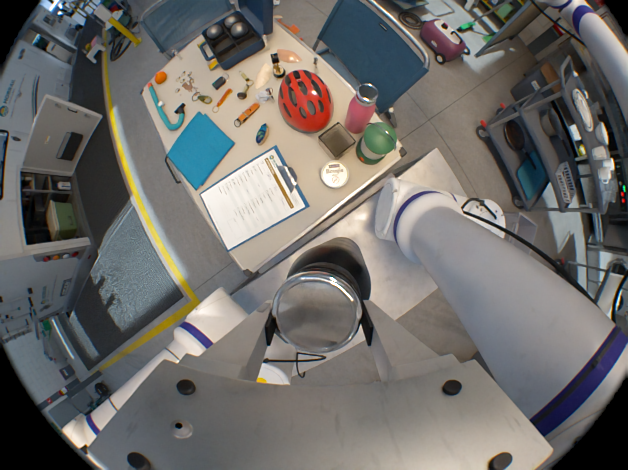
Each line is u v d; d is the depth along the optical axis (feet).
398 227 1.362
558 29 2.101
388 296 2.432
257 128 2.248
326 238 2.441
